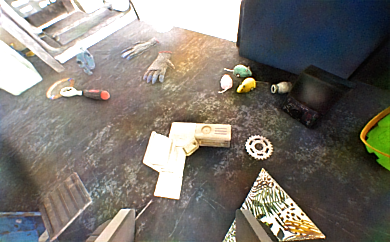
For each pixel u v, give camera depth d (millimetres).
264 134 404
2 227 270
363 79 390
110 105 572
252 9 443
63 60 826
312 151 360
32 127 579
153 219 339
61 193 309
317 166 341
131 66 694
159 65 635
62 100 641
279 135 396
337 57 393
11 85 687
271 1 398
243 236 72
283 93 459
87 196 297
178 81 581
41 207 297
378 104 396
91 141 492
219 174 368
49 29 851
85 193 301
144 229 331
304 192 318
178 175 346
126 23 977
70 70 770
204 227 315
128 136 478
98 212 367
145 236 324
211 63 607
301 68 474
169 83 584
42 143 524
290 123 409
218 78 553
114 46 833
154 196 365
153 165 283
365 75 382
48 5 690
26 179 454
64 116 582
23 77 703
